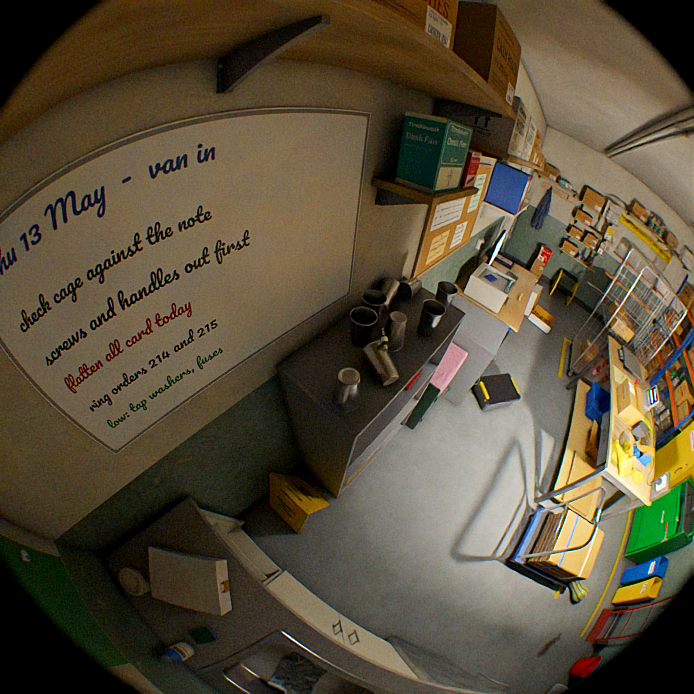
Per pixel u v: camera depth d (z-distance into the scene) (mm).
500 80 359
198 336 518
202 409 647
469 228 1627
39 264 170
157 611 347
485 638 724
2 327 125
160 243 346
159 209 311
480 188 1375
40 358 214
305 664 384
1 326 123
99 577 291
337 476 1125
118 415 411
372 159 615
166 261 373
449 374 1632
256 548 1146
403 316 844
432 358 1351
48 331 220
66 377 274
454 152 557
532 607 830
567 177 2763
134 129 198
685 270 1575
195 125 267
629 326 1732
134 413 450
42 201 132
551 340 2911
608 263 2909
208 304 498
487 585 1080
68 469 303
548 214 3378
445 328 1003
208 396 643
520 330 2972
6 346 138
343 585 1142
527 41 502
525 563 1052
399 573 1213
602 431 1163
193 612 409
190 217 365
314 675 336
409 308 1065
